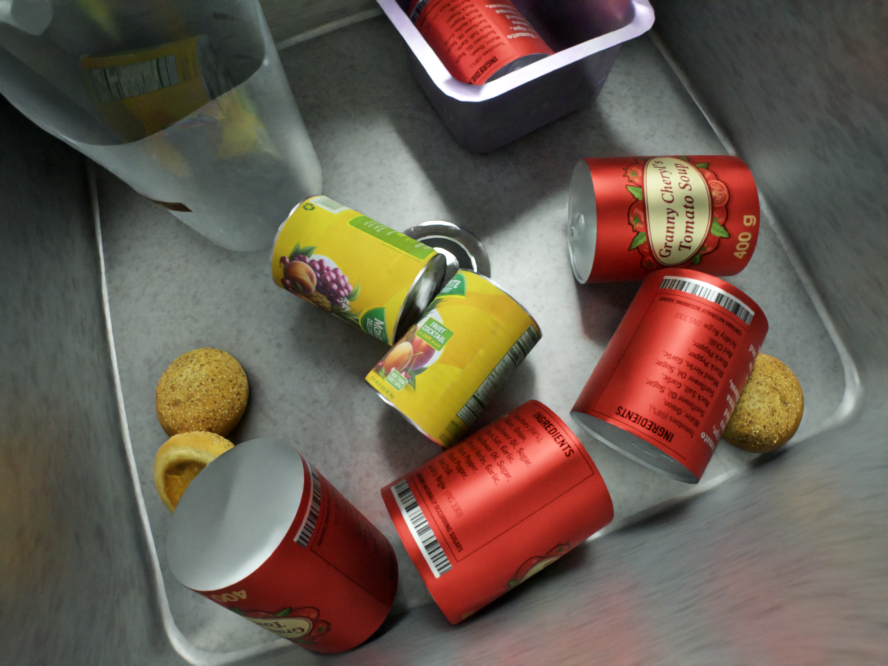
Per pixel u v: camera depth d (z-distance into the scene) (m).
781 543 0.201
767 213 0.387
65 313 0.350
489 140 0.387
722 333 0.277
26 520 0.272
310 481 0.244
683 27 0.401
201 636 0.327
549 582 0.282
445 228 0.398
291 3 0.424
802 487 0.254
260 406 0.370
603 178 0.308
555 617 0.228
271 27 0.440
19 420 0.286
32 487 0.279
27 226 0.346
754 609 0.163
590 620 0.209
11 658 0.260
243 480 0.253
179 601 0.334
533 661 0.189
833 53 0.298
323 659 0.274
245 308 0.391
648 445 0.284
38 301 0.329
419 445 0.355
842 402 0.344
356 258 0.314
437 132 0.424
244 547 0.220
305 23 0.450
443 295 0.321
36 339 0.316
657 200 0.302
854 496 0.222
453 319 0.303
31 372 0.303
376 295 0.311
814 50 0.306
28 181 0.365
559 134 0.417
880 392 0.329
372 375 0.311
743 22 0.343
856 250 0.320
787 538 0.204
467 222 0.400
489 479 0.260
